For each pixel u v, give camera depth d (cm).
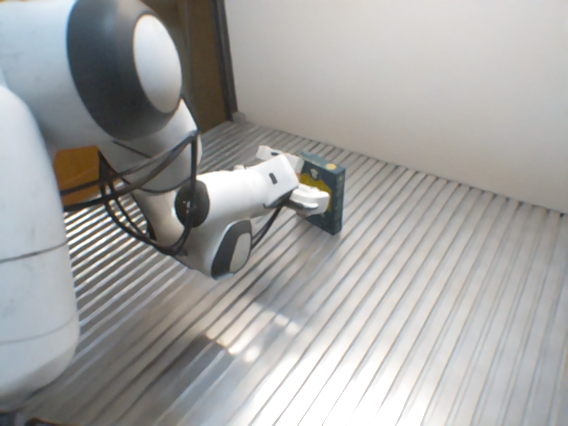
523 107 97.4
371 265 94.5
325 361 74.2
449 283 89.3
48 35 25.3
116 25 25.1
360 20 110.5
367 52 114.1
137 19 26.3
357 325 80.2
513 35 91.0
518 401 66.7
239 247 62.2
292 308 84.3
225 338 79.2
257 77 144.2
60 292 24.9
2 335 21.6
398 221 105.5
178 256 65.1
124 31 25.4
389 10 104.4
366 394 70.1
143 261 98.0
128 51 25.5
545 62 90.0
